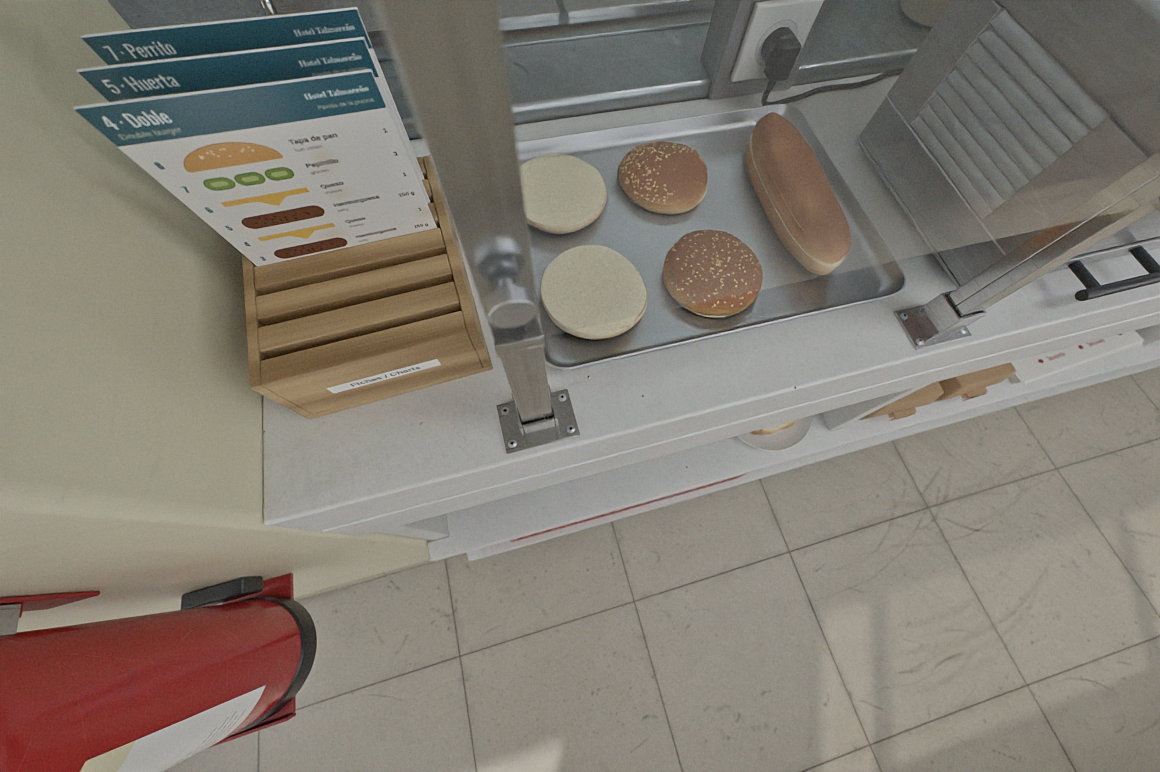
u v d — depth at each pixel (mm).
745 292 451
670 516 1240
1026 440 1390
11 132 246
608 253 459
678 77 577
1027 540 1273
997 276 392
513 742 1026
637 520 1230
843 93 615
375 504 403
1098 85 345
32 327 232
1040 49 377
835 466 1322
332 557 623
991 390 963
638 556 1195
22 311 230
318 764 993
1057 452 1380
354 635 1087
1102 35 337
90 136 296
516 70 564
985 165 432
